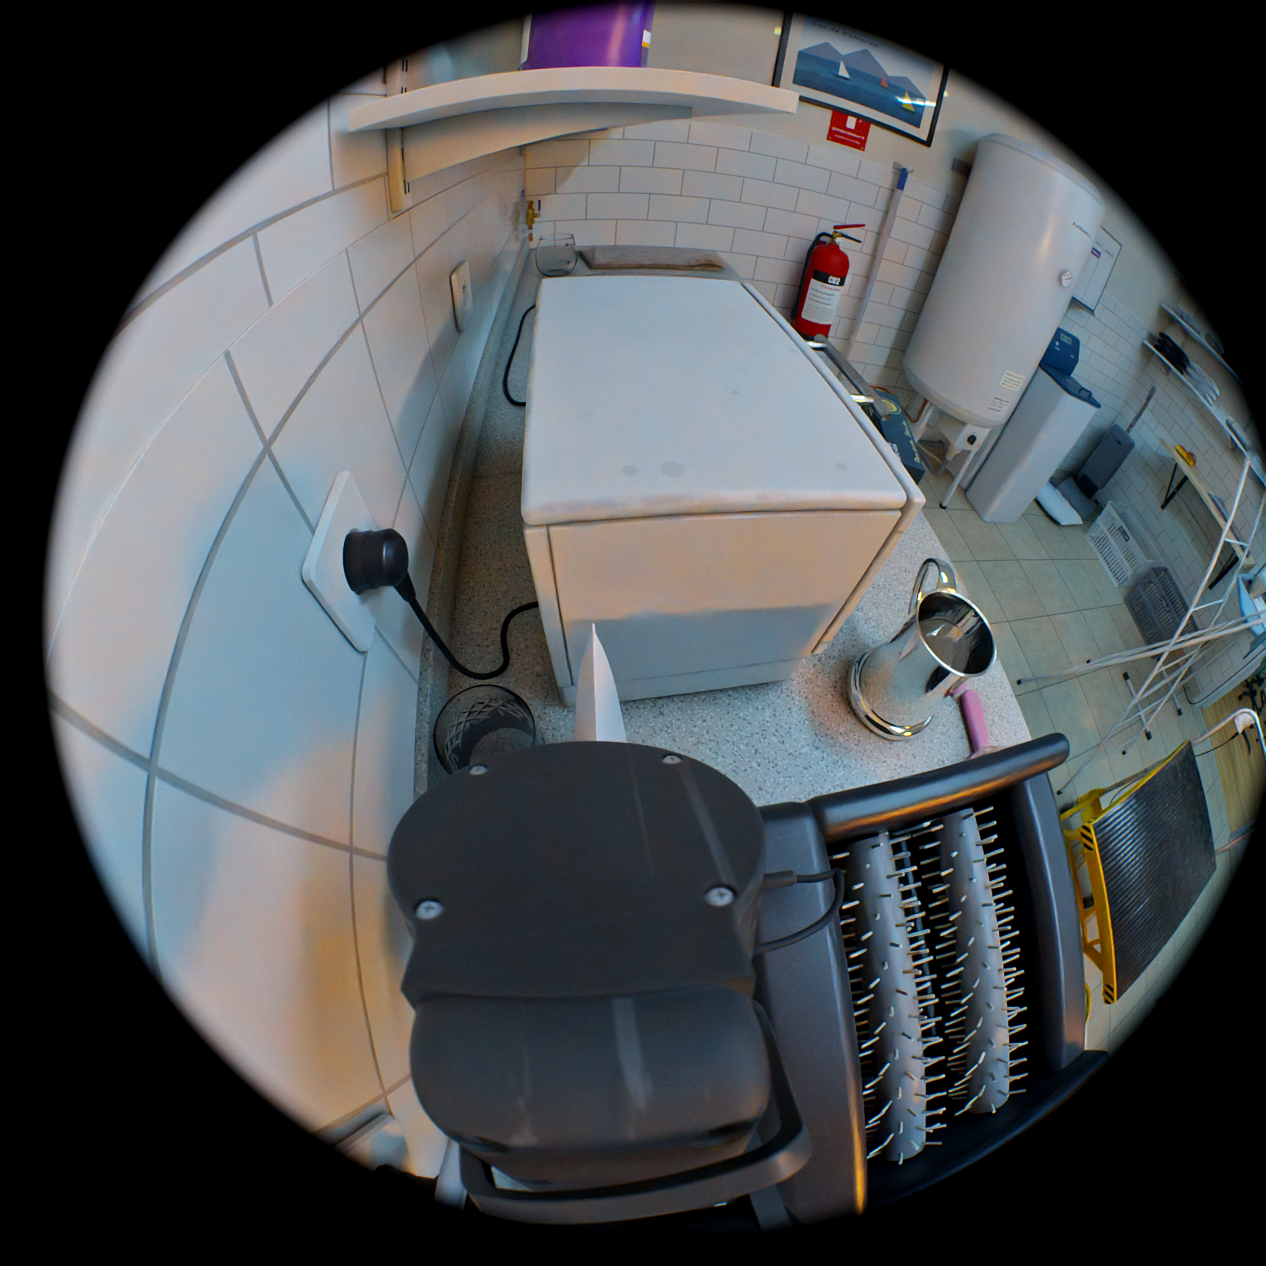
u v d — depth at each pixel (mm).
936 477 2203
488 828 65
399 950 224
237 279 104
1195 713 1570
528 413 257
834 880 336
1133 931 492
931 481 2175
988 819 249
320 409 205
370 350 260
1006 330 1127
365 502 277
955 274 1141
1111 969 461
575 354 299
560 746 93
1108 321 1407
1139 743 1445
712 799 74
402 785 300
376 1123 101
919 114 761
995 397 1350
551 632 305
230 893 102
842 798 196
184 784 95
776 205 1167
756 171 1052
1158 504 1829
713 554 267
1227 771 1353
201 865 91
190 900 79
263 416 151
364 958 181
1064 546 2095
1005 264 956
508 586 490
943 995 187
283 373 160
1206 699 1505
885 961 179
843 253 1225
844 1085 122
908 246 1281
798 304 1420
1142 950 460
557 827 67
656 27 545
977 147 826
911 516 265
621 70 132
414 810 68
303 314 165
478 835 63
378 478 298
